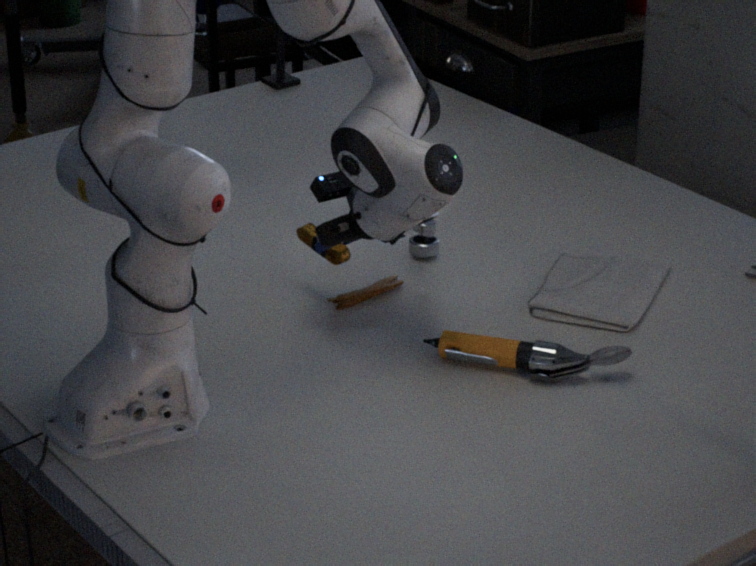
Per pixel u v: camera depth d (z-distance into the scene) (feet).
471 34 11.567
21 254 8.502
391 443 6.835
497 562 6.074
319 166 9.601
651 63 10.444
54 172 9.521
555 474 6.619
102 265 8.384
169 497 6.461
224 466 6.670
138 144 6.486
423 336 7.694
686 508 6.391
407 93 7.200
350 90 10.806
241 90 10.806
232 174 9.489
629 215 8.972
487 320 7.841
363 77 11.045
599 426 6.957
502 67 11.194
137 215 6.438
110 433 6.773
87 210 9.020
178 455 6.744
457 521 6.318
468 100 10.637
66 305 7.974
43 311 7.915
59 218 8.921
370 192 7.161
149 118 6.578
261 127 10.183
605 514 6.357
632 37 11.279
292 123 10.246
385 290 8.082
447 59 11.669
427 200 7.064
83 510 6.390
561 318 7.813
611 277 8.143
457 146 9.896
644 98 10.586
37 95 18.247
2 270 8.328
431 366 7.433
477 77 11.508
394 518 6.336
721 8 9.807
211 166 6.378
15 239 8.672
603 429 6.935
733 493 6.484
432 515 6.355
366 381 7.308
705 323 7.814
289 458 6.728
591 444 6.826
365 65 11.274
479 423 6.981
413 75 7.226
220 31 15.132
